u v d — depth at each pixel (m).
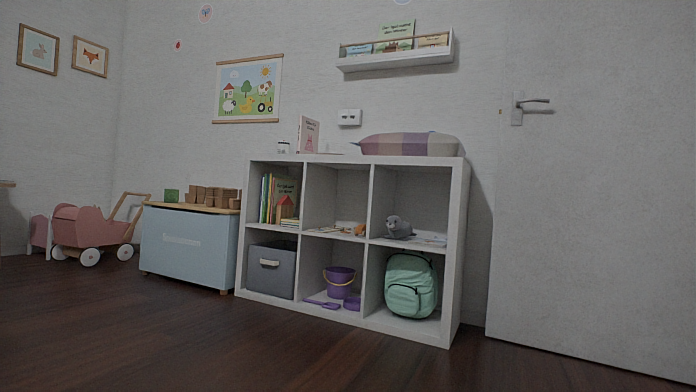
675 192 1.228
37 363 1.034
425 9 1.799
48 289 1.694
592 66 1.353
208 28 2.467
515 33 1.484
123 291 1.748
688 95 1.221
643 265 1.261
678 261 1.218
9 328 1.248
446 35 1.729
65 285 1.774
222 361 1.127
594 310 1.323
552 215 1.398
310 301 1.663
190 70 2.532
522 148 1.456
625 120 1.300
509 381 1.137
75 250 2.187
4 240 2.286
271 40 2.223
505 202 1.479
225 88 2.375
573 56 1.383
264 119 2.211
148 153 2.703
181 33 2.586
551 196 1.402
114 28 2.816
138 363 1.076
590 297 1.331
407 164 1.439
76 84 2.599
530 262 1.428
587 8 1.367
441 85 1.751
